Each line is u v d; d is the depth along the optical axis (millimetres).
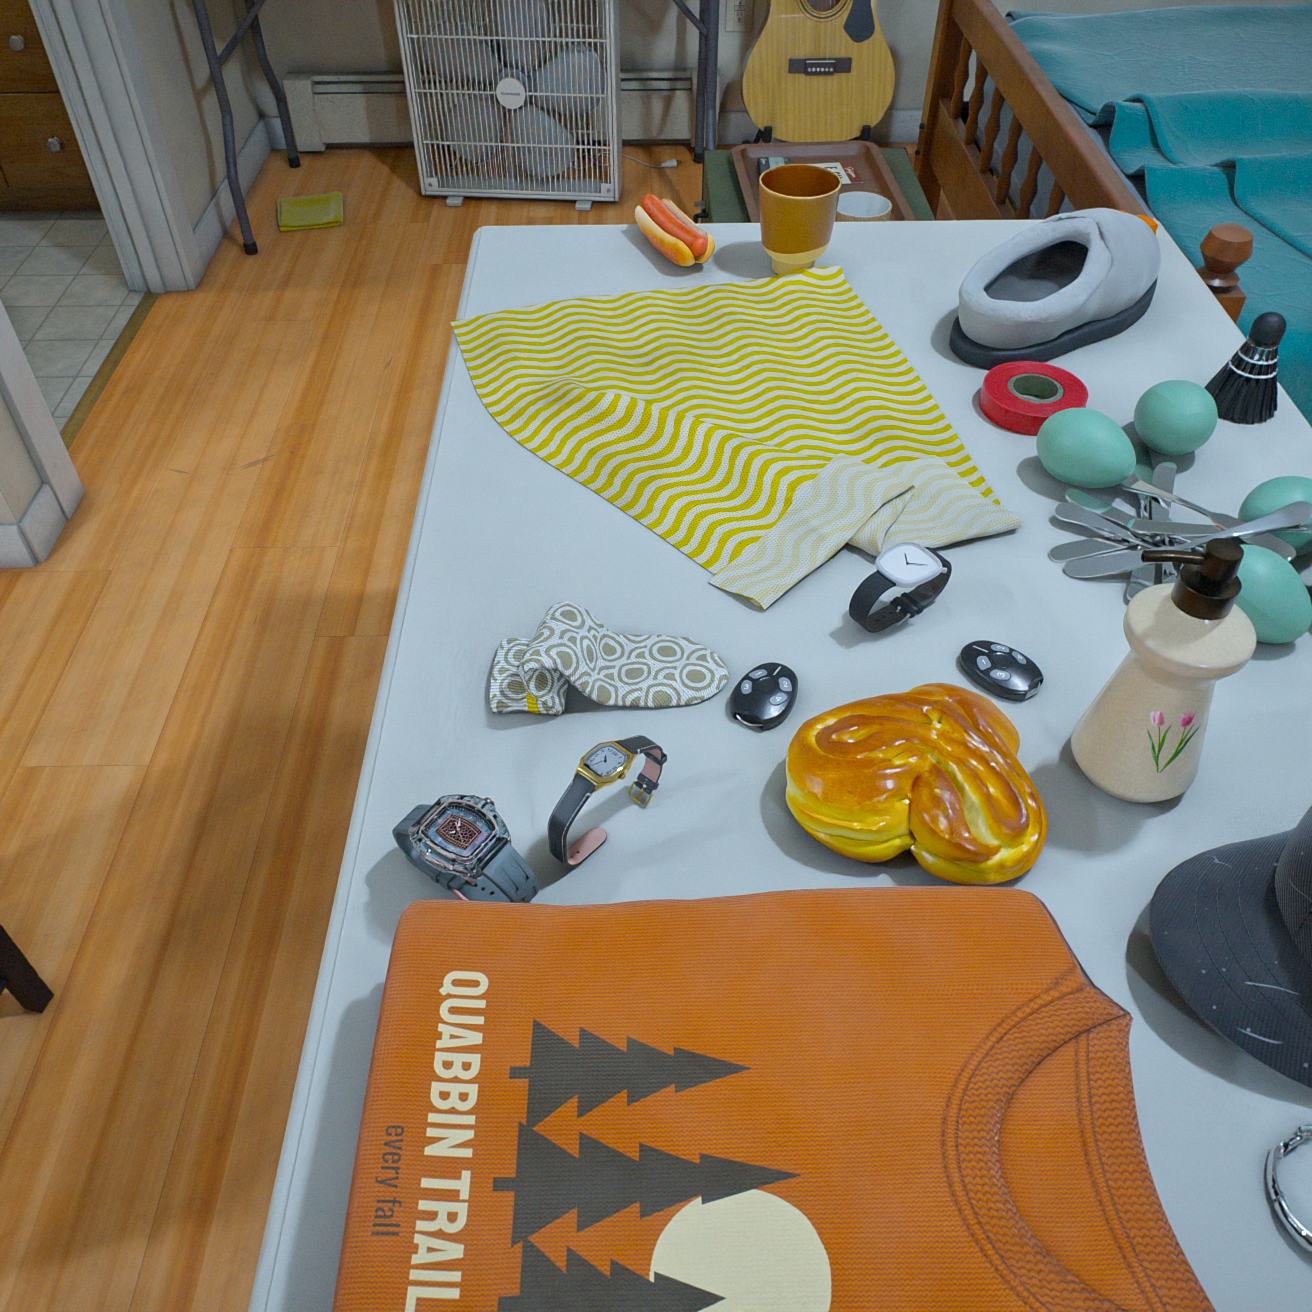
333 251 2826
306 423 2298
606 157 3223
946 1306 450
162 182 2512
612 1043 526
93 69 2340
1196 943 595
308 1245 521
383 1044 522
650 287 1155
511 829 684
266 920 1492
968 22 2349
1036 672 759
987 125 2250
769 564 846
